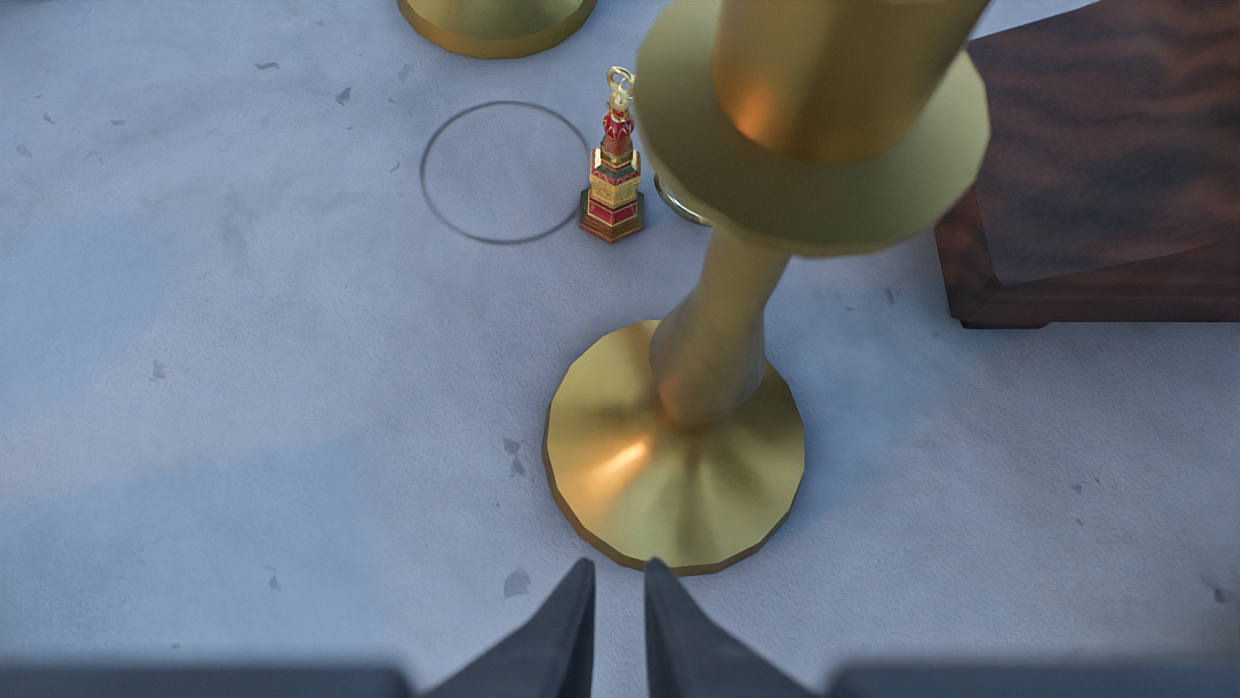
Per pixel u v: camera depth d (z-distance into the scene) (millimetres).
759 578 241
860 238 99
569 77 311
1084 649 237
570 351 267
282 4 319
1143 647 238
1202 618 242
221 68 305
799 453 247
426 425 254
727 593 239
